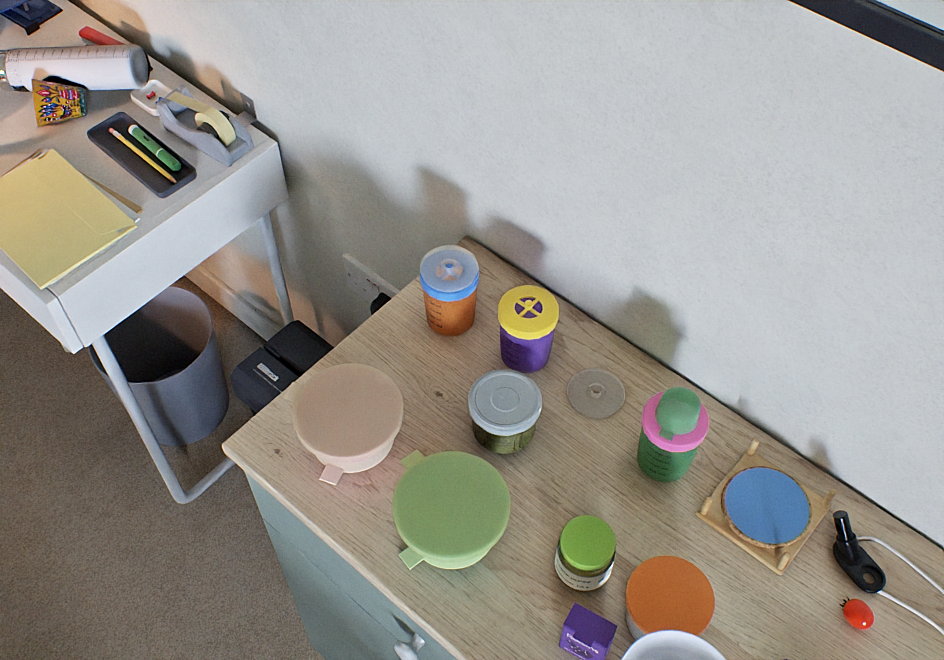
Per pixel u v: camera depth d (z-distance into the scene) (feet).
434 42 3.872
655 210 3.605
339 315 6.282
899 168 2.791
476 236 4.561
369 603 4.045
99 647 6.087
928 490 3.548
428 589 3.576
